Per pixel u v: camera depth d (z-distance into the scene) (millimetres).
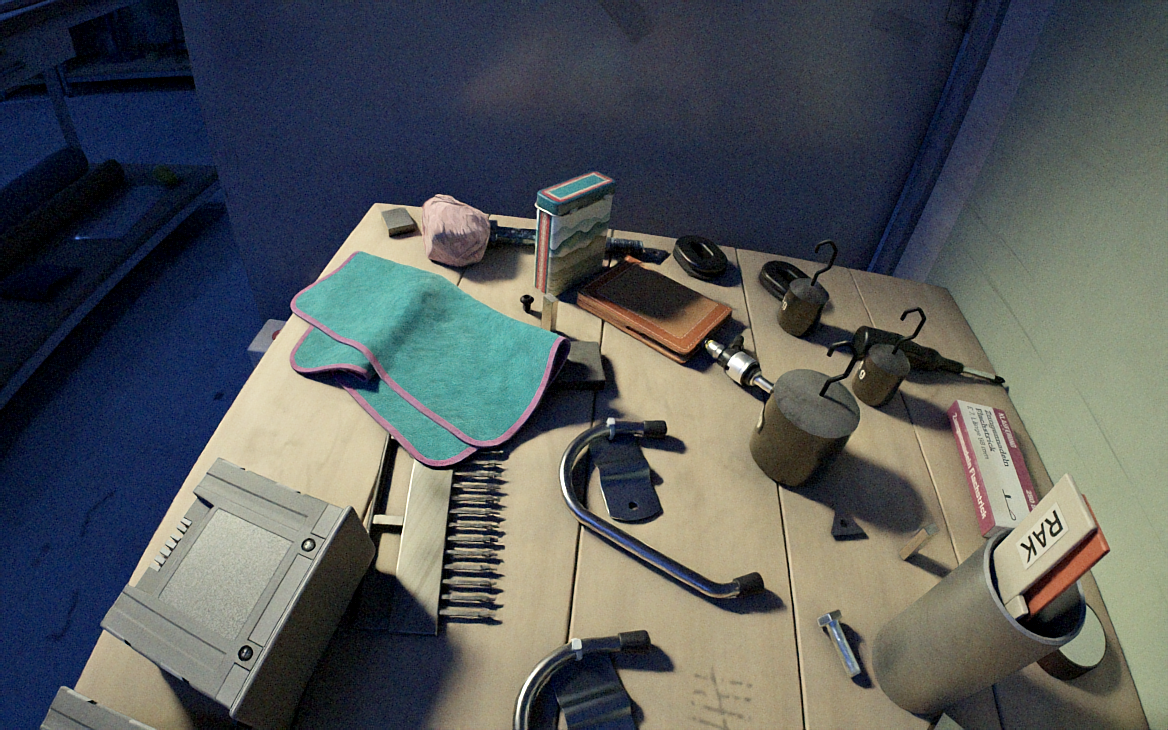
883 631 267
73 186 1510
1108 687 243
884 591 293
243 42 587
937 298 523
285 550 229
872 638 272
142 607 201
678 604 282
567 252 437
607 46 574
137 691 211
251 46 591
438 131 660
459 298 434
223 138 678
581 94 615
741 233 716
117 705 203
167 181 1686
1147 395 286
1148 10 275
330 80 620
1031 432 398
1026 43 418
